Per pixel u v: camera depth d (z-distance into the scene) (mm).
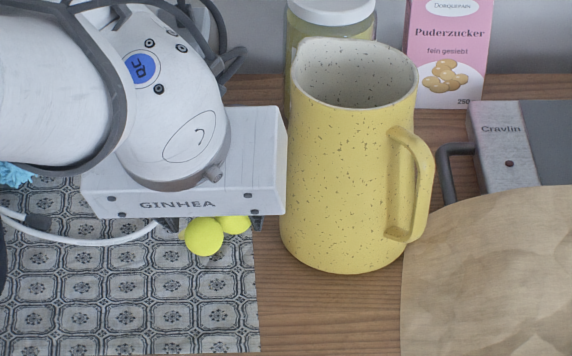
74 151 859
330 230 1224
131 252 1275
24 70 799
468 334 1199
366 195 1205
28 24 831
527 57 1518
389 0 1471
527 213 1247
